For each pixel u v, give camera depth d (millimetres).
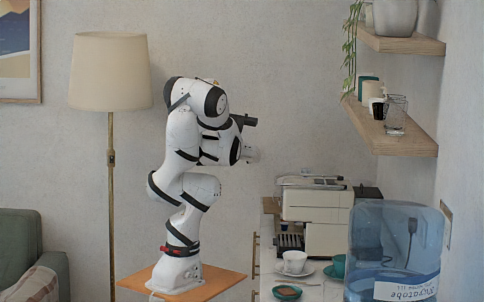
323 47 3363
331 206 2660
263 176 3490
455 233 2069
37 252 3456
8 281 3361
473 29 1949
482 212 1824
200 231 3552
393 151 2314
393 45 2248
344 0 3318
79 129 3469
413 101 2713
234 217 3534
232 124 2931
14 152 3500
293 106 3421
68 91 3434
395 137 2394
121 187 3519
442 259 2199
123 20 3362
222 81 3406
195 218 2717
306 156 3466
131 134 3467
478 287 1821
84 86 3036
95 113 3451
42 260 3388
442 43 2242
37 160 3504
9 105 3454
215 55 3383
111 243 3313
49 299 3124
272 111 3428
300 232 2989
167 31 3367
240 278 2828
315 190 2650
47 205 3548
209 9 3343
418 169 2591
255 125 3134
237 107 3429
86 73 3027
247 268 3584
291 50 3370
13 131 3479
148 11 3351
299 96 3411
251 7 3336
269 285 2477
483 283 1781
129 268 3600
